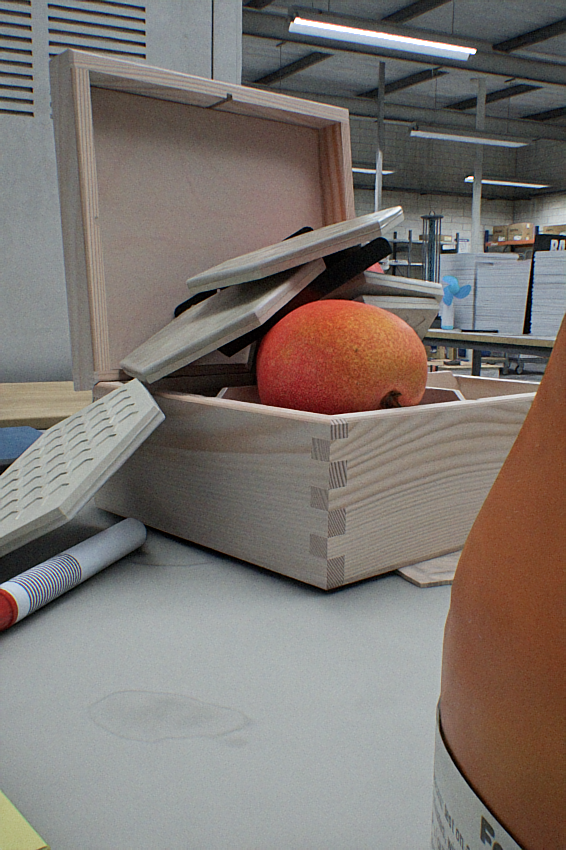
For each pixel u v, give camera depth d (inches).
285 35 336.91
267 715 9.88
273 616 12.92
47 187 42.38
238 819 7.92
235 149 21.87
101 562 14.47
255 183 22.30
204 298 20.73
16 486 15.86
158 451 16.85
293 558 14.23
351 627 12.54
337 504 13.66
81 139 18.16
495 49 388.34
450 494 15.61
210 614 12.96
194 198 21.02
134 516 17.68
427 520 15.25
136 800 8.19
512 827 3.54
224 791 8.36
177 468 16.43
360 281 17.93
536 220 569.83
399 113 485.82
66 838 7.60
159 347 17.54
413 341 15.12
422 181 553.54
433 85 465.54
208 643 11.88
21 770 8.67
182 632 12.26
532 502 3.71
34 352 43.14
